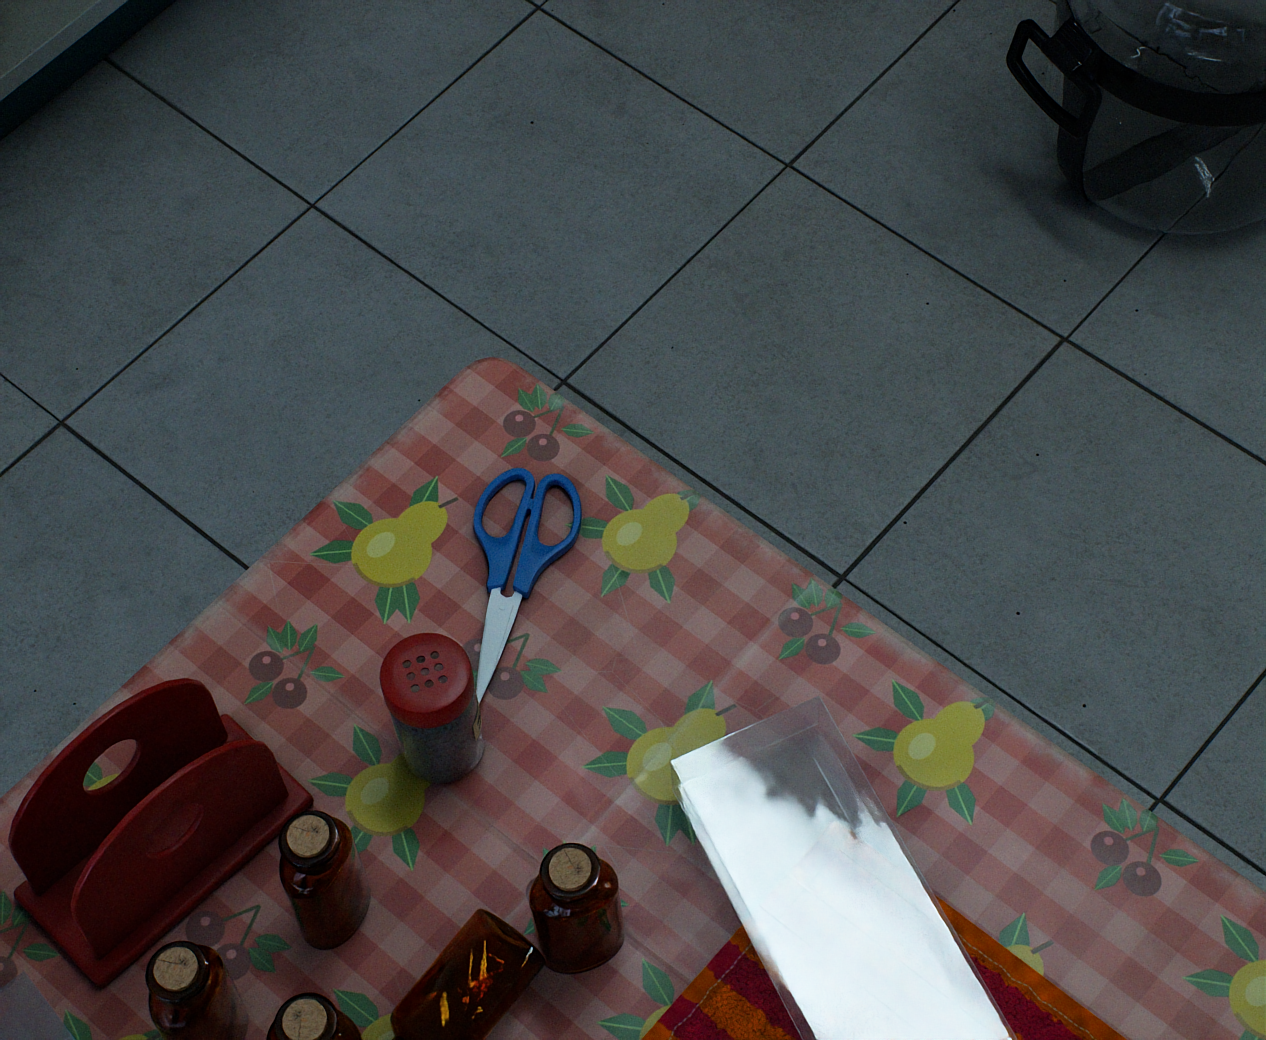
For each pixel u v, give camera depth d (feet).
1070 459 7.062
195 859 3.751
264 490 7.137
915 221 7.548
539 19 8.065
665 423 7.195
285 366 7.371
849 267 7.467
